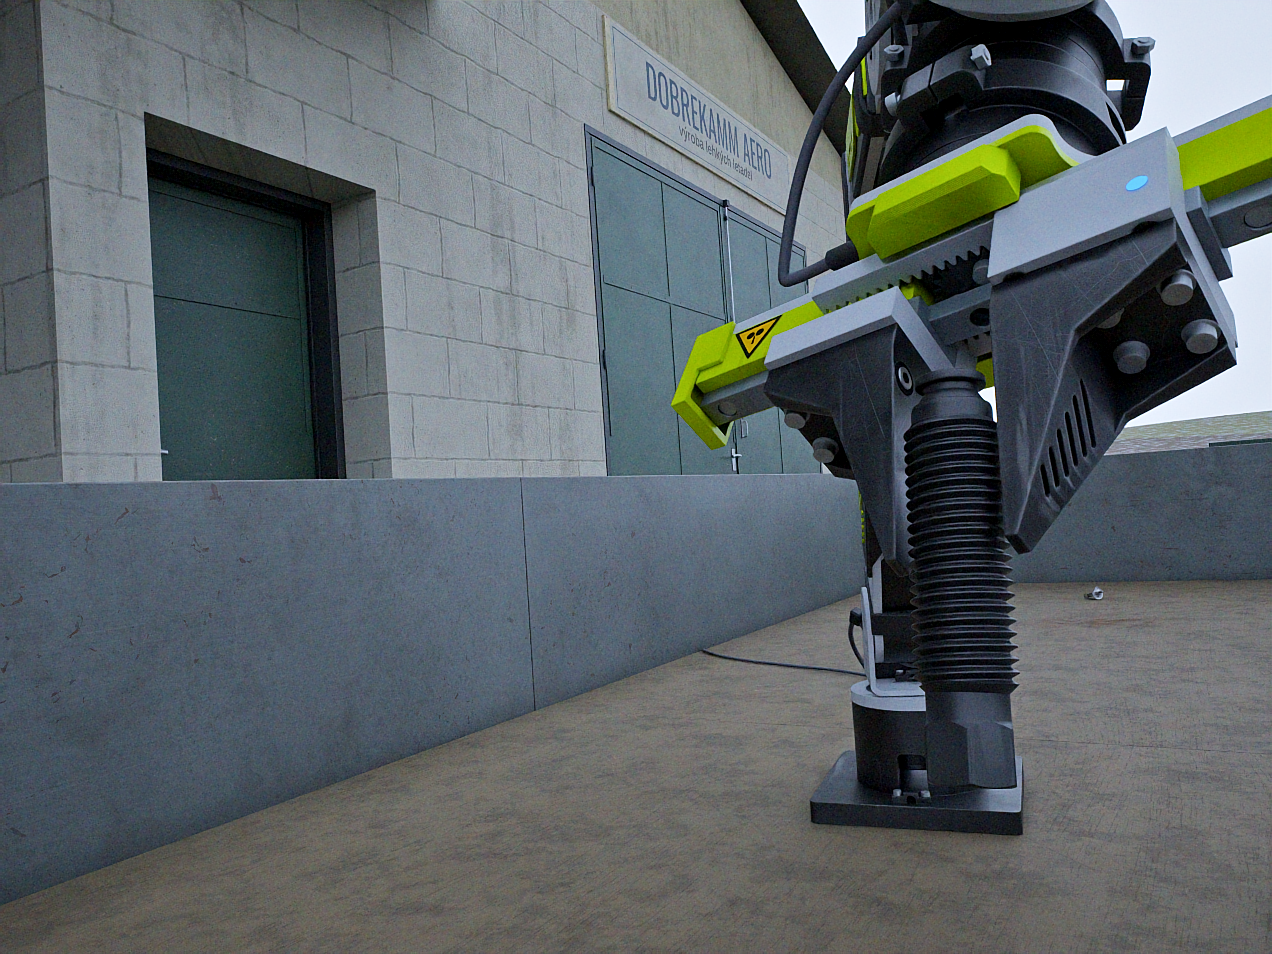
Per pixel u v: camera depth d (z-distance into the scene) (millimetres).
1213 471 2052
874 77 362
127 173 2819
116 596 730
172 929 586
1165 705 977
